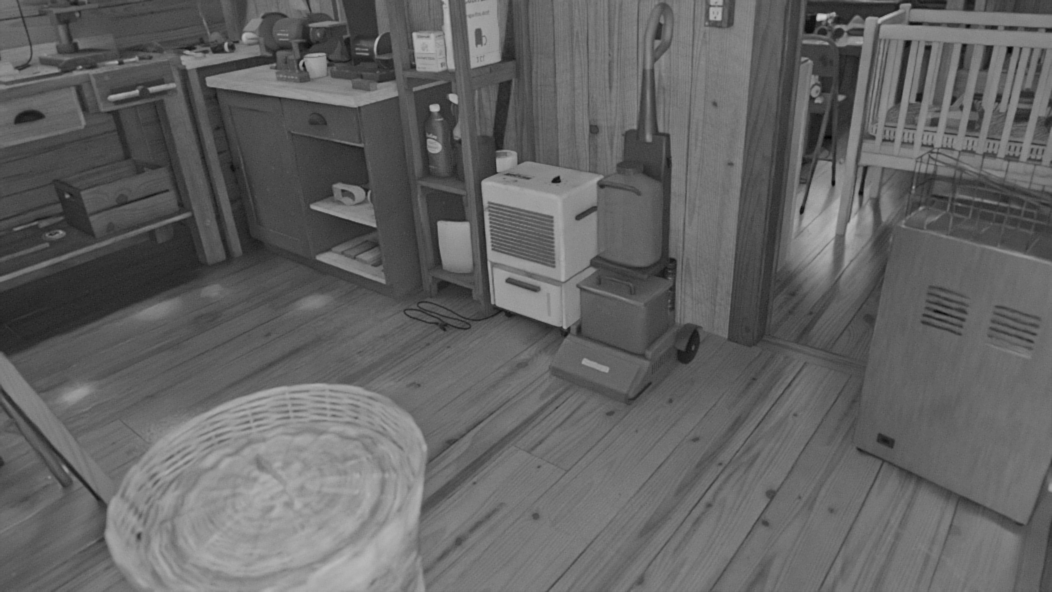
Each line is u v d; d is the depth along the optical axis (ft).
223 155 12.089
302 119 8.486
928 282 5.047
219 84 9.243
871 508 5.426
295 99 8.417
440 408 6.911
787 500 5.561
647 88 6.403
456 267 8.688
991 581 4.751
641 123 6.555
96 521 5.740
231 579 2.903
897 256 5.156
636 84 7.269
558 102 7.967
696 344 7.343
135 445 6.621
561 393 7.023
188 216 9.950
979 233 4.823
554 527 5.452
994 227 4.941
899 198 11.246
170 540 3.115
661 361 7.008
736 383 7.008
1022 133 8.730
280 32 9.324
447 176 8.313
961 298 4.908
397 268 8.856
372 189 8.249
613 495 5.725
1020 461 4.971
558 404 6.864
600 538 5.328
